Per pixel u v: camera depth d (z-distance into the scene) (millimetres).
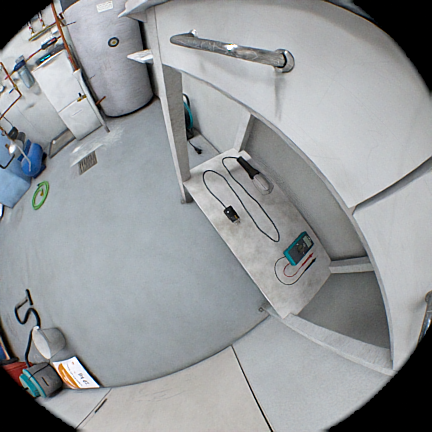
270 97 101
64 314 574
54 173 982
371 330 136
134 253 776
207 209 614
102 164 999
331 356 179
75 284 672
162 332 617
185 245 803
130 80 898
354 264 368
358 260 362
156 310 665
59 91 594
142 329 615
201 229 837
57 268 692
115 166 989
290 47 52
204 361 535
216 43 62
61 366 316
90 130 1123
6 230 728
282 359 306
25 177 863
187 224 846
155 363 530
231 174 679
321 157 94
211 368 452
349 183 80
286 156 563
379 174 52
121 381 431
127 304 665
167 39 131
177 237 818
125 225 833
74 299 632
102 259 750
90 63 586
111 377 432
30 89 486
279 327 504
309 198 564
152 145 1060
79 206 868
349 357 108
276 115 109
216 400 232
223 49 63
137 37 605
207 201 627
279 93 91
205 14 65
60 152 1082
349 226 412
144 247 791
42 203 857
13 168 674
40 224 797
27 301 528
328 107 64
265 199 637
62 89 602
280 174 657
